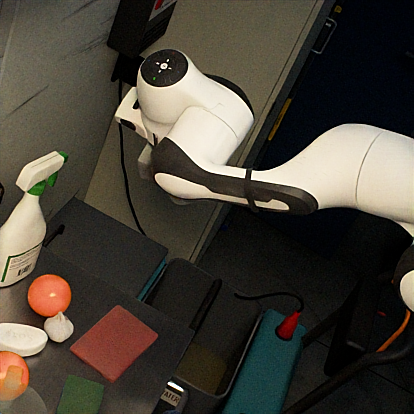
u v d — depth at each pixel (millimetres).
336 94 2962
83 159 2313
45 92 1698
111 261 1923
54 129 1895
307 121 3065
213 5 2082
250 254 3164
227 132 1060
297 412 1669
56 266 1453
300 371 2754
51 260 1460
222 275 2998
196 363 2096
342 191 946
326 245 3293
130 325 1396
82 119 2083
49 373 1262
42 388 1235
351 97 2942
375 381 2860
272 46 2084
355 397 2757
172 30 2160
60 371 1273
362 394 2782
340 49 2874
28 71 1541
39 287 1310
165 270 1964
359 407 2726
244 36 2097
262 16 2051
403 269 885
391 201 912
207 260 3034
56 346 1309
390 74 2839
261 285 3039
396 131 2929
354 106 2954
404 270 884
